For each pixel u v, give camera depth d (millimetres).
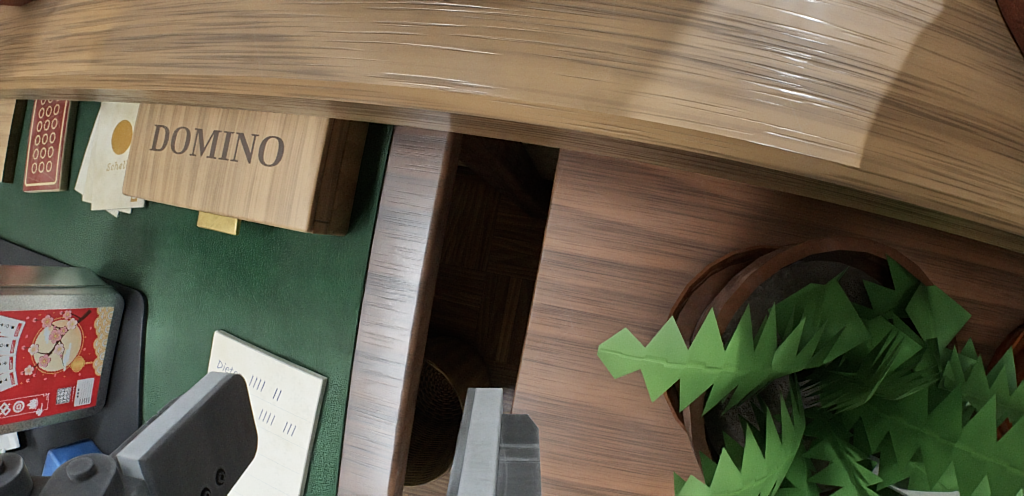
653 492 331
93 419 289
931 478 137
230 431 98
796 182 114
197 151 230
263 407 261
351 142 244
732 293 207
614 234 339
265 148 223
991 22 93
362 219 259
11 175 313
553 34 112
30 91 156
